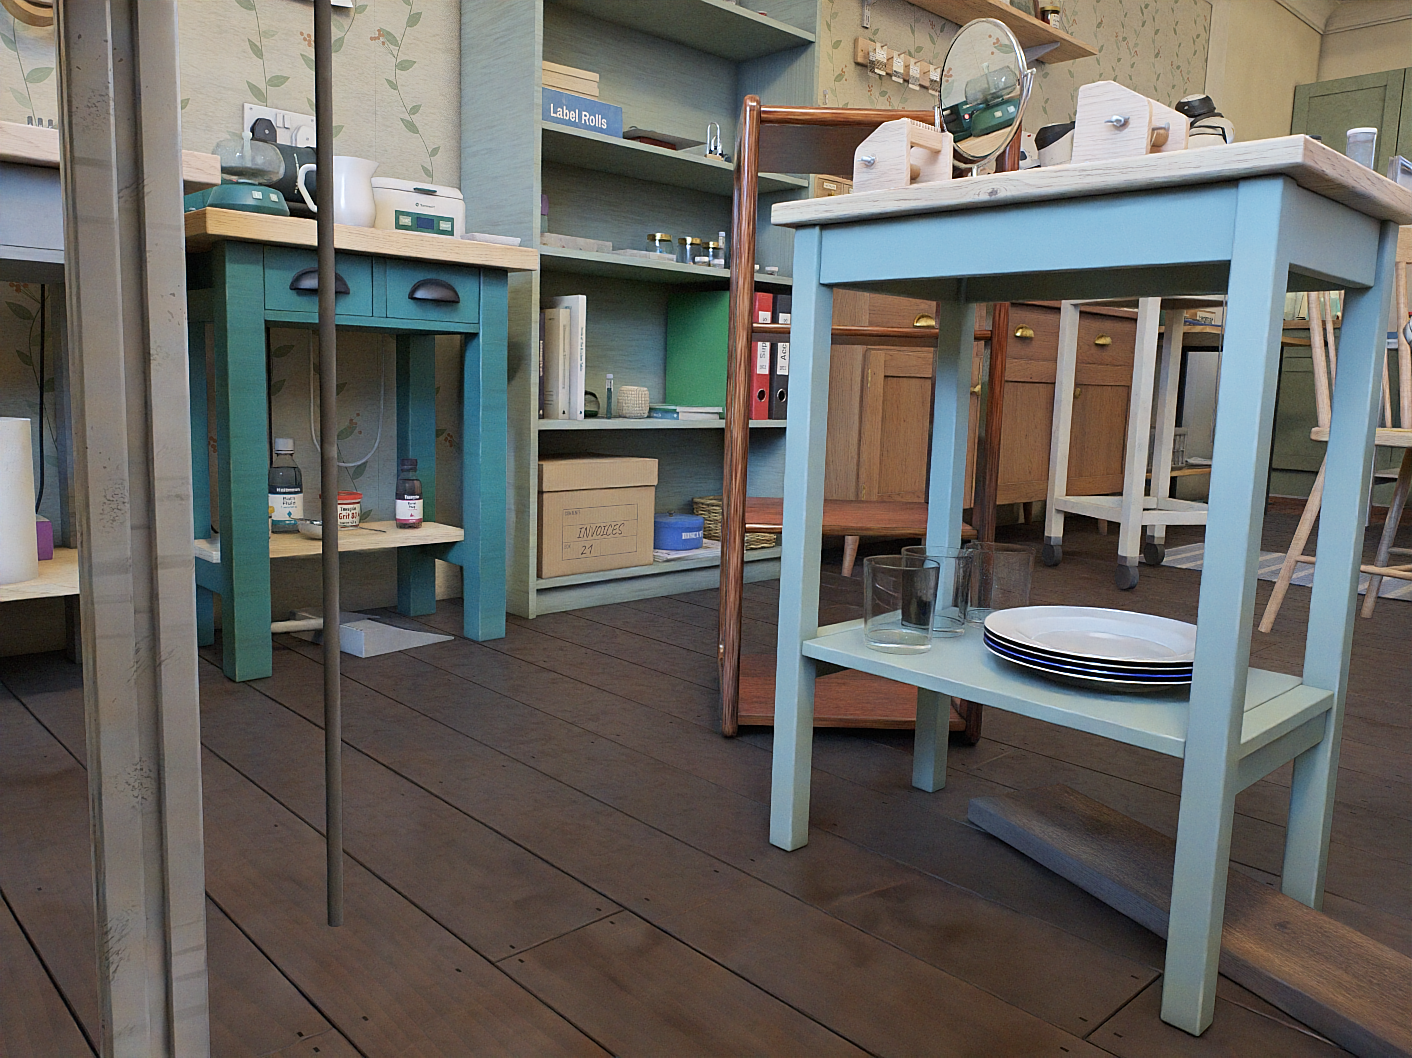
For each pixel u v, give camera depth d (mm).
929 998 910
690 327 2726
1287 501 5395
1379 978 912
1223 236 815
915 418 2932
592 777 1388
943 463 1322
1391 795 1413
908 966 959
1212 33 4870
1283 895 1058
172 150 432
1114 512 2843
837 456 2839
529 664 1921
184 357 444
